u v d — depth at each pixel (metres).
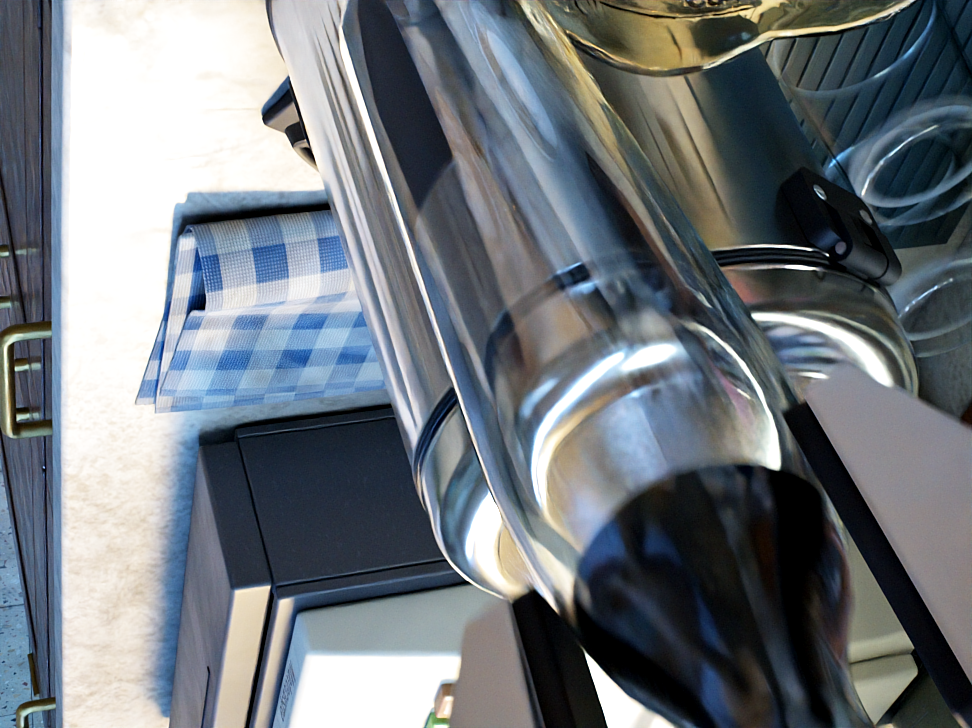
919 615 0.100
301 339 0.884
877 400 0.114
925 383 1.050
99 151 0.747
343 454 0.940
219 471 0.920
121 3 0.684
